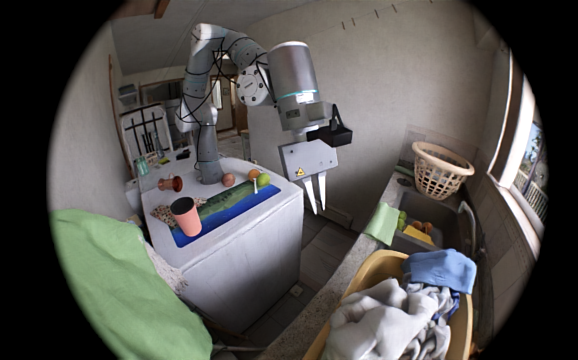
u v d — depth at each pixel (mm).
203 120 696
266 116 2067
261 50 412
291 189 832
